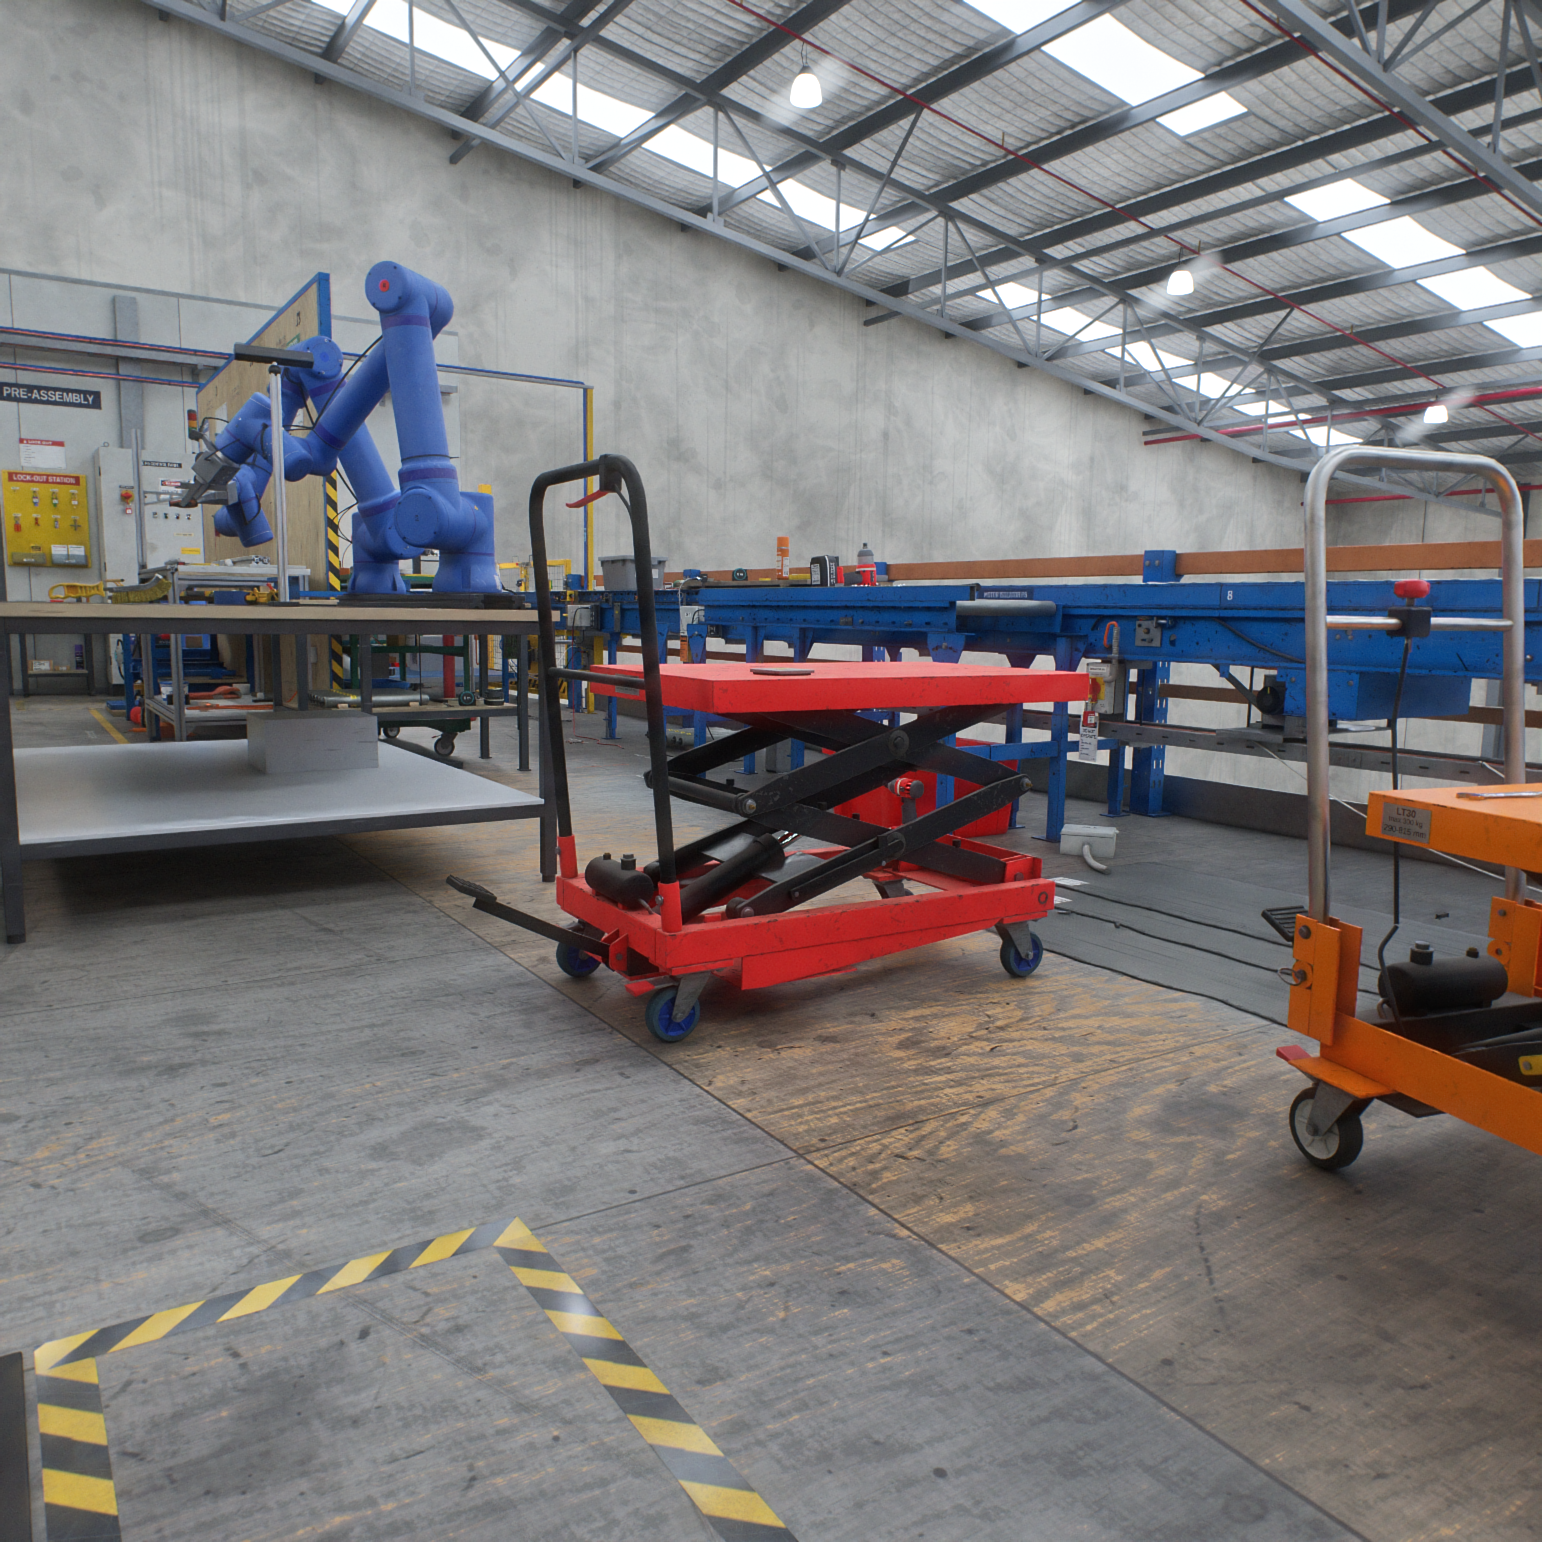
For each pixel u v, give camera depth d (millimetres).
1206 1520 1003
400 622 2989
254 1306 1286
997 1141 1719
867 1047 2082
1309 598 1642
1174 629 3632
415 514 3253
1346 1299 1333
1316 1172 1638
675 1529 985
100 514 9351
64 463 9397
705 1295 1321
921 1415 1129
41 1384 1153
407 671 9406
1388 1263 1409
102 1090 1849
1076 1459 1074
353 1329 1249
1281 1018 2257
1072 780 4998
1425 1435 1112
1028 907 2436
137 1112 1771
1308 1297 1336
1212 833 4200
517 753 6182
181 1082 1884
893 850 2297
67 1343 1217
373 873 3370
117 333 9411
